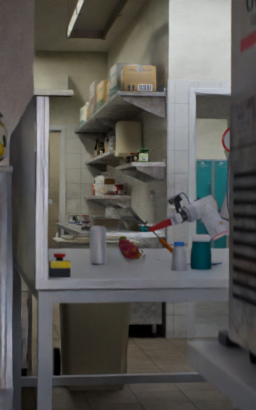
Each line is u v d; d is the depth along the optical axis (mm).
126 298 2983
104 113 9187
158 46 8138
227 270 3382
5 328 2856
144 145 8810
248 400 1184
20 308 4752
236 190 1343
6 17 6092
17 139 3988
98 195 10181
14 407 4747
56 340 7479
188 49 7648
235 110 1355
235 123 1351
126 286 2973
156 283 2990
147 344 7300
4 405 2838
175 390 5530
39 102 2927
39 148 2927
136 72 7743
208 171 13321
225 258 4101
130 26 9893
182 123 7629
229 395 1281
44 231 2929
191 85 7639
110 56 11663
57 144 15698
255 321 1242
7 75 6093
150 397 5327
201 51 7663
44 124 2930
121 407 5064
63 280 2939
